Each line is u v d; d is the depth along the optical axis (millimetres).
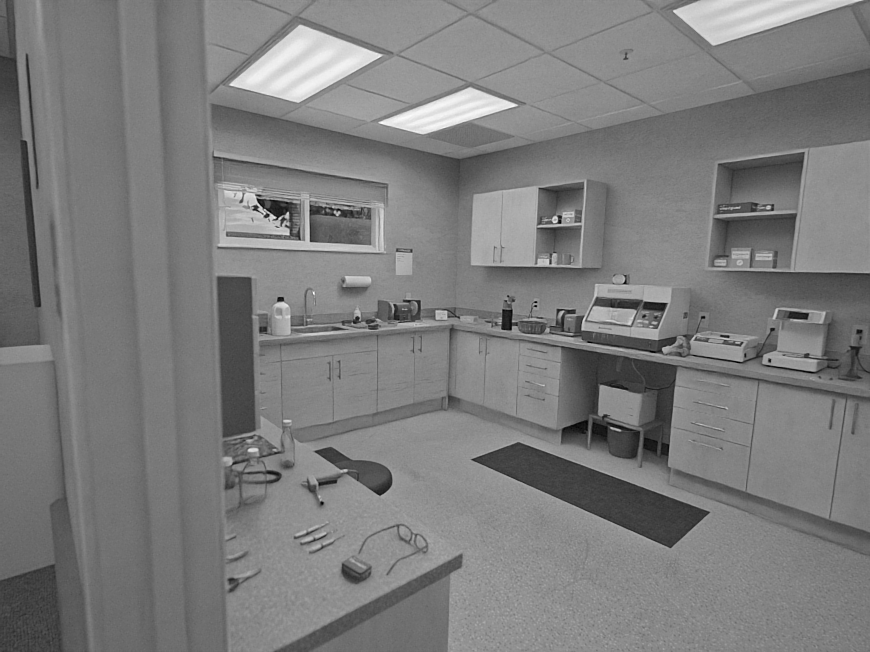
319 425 4012
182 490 546
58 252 456
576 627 1972
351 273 4636
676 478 3275
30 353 1209
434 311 5373
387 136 4463
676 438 3193
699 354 3207
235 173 3798
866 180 2581
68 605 795
